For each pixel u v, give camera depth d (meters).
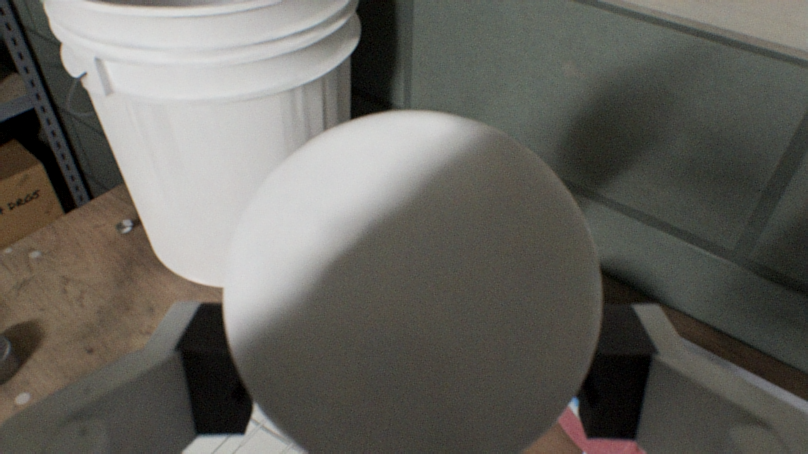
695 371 0.094
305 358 0.095
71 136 1.756
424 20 0.769
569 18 0.650
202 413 0.105
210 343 0.101
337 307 0.097
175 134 0.607
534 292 0.098
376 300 0.098
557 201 0.102
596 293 0.098
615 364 0.100
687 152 0.647
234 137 0.615
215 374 0.102
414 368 0.095
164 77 0.563
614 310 0.110
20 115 1.935
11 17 1.502
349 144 0.105
